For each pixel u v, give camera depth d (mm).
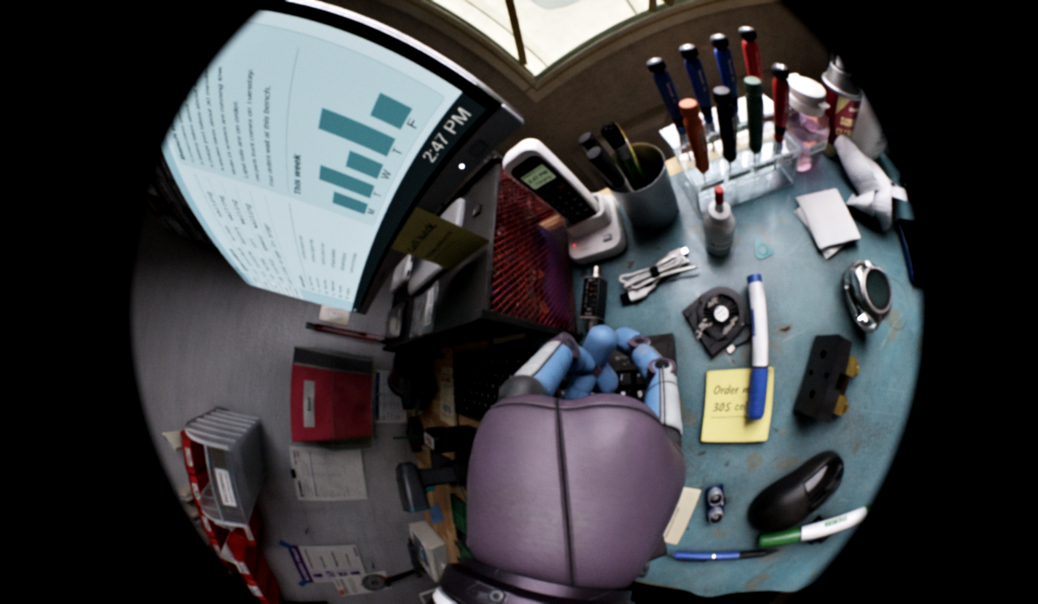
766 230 138
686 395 181
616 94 276
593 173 499
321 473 395
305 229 138
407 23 120
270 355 389
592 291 267
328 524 315
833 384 51
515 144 412
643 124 335
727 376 150
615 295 269
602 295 267
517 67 232
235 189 58
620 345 154
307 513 280
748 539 62
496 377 358
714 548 84
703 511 118
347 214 137
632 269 258
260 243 131
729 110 79
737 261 164
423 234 180
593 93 282
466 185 288
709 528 102
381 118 73
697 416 166
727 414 139
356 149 86
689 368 186
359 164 97
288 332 458
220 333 241
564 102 309
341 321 619
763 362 115
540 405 63
